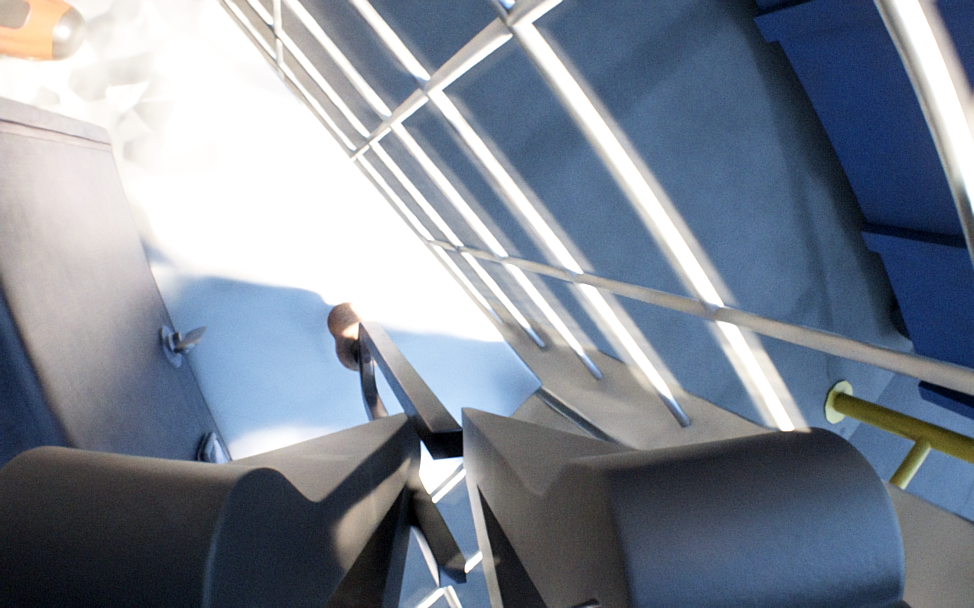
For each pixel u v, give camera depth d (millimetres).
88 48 167
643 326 1236
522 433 77
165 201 186
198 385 189
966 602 86
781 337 92
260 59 190
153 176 183
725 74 1218
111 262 142
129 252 160
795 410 1452
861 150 1112
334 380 217
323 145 202
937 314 1230
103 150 159
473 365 235
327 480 55
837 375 1496
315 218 205
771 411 119
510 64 1052
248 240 198
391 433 80
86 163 140
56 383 93
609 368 244
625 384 228
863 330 1512
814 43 1010
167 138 183
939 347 1300
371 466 66
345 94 962
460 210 212
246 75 189
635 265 1206
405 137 200
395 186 1017
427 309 225
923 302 1253
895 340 1582
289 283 206
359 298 215
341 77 955
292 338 209
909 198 1076
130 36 172
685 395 199
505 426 83
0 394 83
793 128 1310
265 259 202
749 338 1350
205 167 189
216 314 198
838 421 1523
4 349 82
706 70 1199
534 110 1082
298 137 199
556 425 244
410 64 140
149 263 187
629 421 209
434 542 79
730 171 1258
